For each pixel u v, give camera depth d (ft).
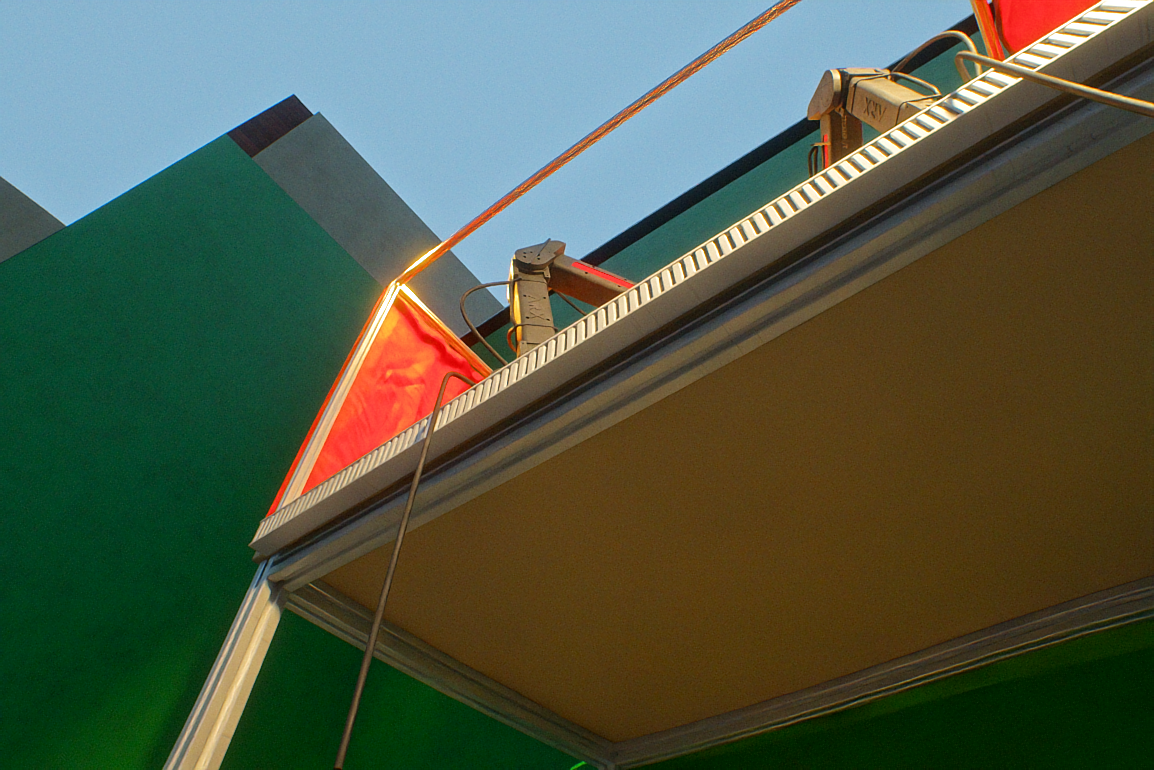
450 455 2.277
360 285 10.922
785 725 3.510
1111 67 1.444
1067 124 1.410
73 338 6.054
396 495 2.372
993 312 1.896
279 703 6.027
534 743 4.732
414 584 2.839
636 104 4.032
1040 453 2.289
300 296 9.439
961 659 3.074
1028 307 1.882
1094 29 1.384
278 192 10.161
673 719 3.758
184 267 7.741
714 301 1.877
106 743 4.705
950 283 1.835
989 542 2.638
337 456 3.582
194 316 7.528
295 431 8.081
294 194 11.319
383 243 13.178
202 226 8.338
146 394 6.474
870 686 3.273
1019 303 1.873
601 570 2.741
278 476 7.490
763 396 2.118
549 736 3.605
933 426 2.201
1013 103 1.460
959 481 2.386
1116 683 2.857
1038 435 2.229
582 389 2.038
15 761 4.278
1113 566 2.762
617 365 1.981
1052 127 1.436
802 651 3.217
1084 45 1.375
